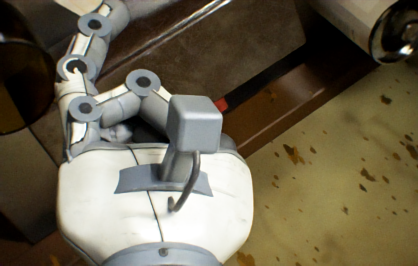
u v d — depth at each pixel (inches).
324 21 30.03
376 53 25.03
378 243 24.94
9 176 26.93
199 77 24.70
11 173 26.89
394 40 25.08
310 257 25.42
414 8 24.64
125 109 15.00
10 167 26.71
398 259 24.38
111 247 13.16
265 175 28.03
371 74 29.30
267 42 25.26
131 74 15.35
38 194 28.07
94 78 15.75
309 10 29.29
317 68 29.35
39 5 23.58
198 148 12.02
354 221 25.71
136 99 15.11
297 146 28.36
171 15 23.76
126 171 13.59
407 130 27.23
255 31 24.71
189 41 23.62
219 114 11.97
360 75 29.20
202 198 13.65
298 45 26.05
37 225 28.96
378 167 26.69
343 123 28.32
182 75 24.29
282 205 27.01
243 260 26.17
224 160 14.28
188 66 24.20
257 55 25.38
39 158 27.11
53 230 29.57
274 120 28.48
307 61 29.74
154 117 15.10
